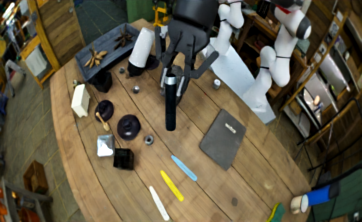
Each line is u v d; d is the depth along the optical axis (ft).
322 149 4.618
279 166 1.631
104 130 1.636
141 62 1.945
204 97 2.075
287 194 1.404
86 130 1.590
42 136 3.552
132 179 1.407
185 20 0.646
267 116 2.826
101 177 1.346
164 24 7.977
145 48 1.840
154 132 1.721
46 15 2.669
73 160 1.355
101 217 1.112
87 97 1.739
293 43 1.384
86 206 1.125
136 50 1.836
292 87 5.370
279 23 3.414
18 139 2.906
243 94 3.025
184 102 1.990
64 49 4.683
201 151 1.668
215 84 2.121
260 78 2.337
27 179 2.158
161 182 1.439
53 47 4.007
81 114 1.632
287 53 1.568
